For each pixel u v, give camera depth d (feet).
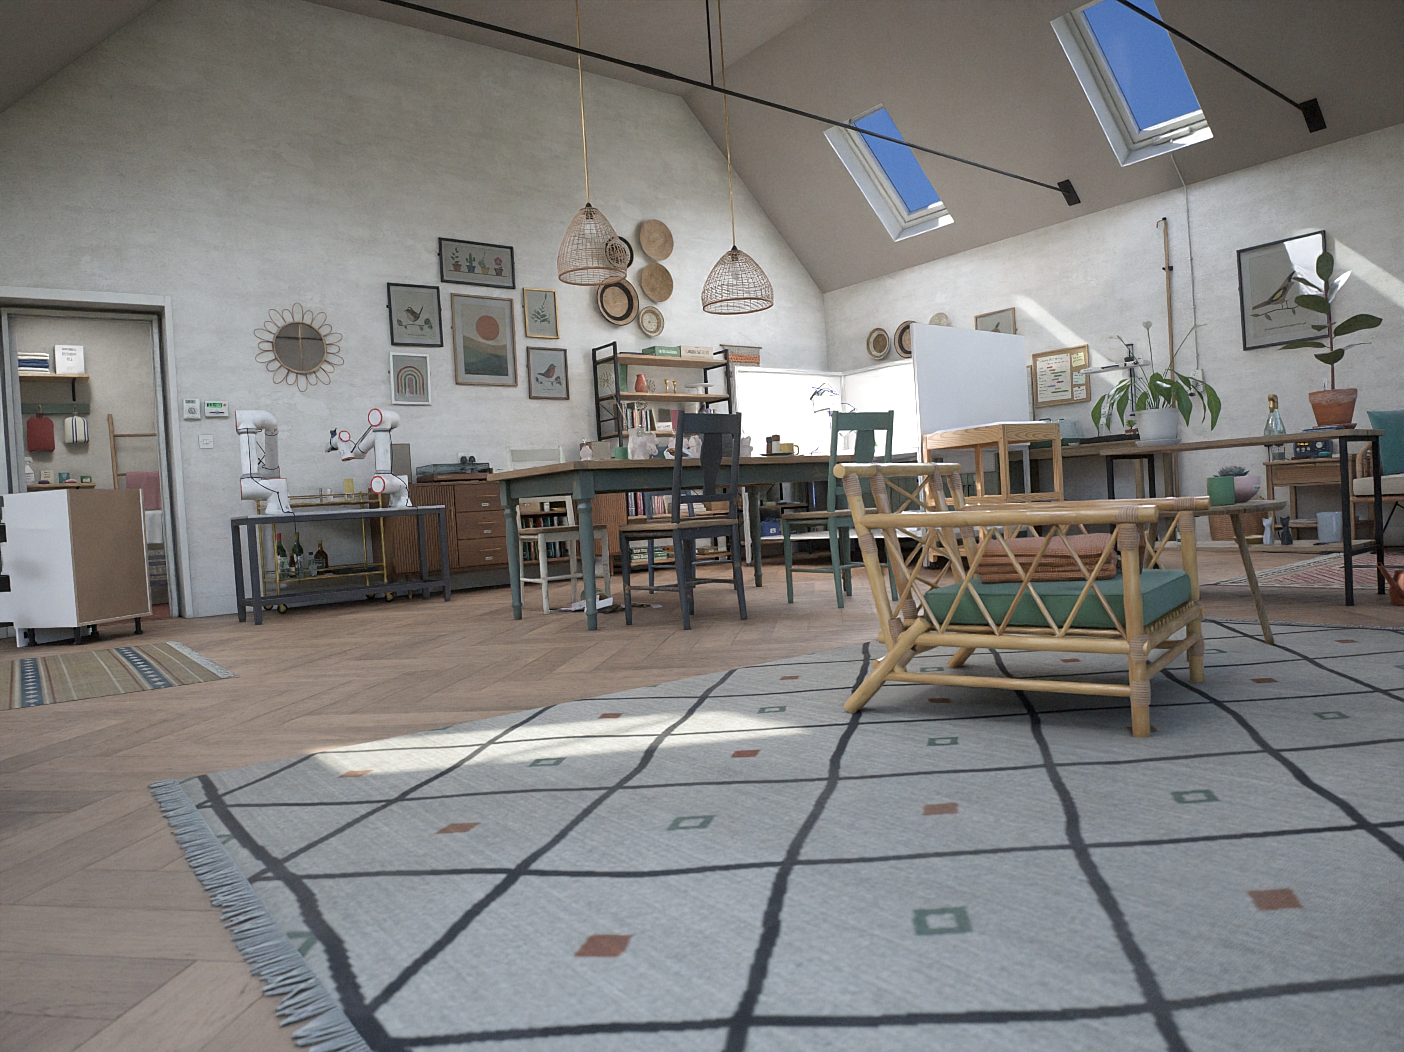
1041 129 22.397
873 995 3.112
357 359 21.768
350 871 4.530
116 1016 3.237
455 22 22.575
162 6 19.240
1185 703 6.822
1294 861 3.906
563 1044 2.930
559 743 6.880
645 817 5.105
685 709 7.781
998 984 3.121
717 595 17.531
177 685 10.619
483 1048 2.928
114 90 18.697
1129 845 4.239
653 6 22.487
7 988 3.464
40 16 15.345
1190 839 4.249
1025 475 22.847
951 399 20.904
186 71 19.538
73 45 17.534
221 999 3.342
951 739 6.301
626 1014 3.091
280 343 20.680
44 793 6.263
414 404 22.574
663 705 7.992
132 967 3.619
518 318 24.342
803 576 20.598
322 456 21.249
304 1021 3.169
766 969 3.340
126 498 16.538
